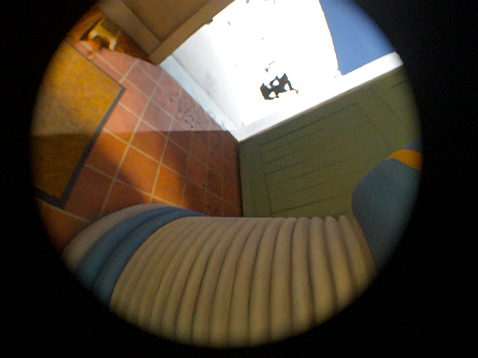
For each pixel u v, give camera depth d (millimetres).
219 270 219
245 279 192
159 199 662
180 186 782
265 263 202
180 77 1162
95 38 652
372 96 1014
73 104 495
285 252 210
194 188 856
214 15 826
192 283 206
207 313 175
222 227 305
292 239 225
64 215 383
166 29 869
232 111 1823
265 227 290
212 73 1760
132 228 355
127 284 231
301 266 181
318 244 201
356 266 154
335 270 160
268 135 1392
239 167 1407
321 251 191
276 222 290
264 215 1049
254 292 172
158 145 767
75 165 446
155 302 197
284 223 271
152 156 715
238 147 1559
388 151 811
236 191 1206
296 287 161
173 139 867
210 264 222
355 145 943
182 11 805
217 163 1137
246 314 164
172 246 279
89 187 467
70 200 410
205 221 366
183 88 1146
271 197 1096
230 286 194
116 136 607
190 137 996
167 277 224
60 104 457
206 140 1134
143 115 758
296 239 220
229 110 1754
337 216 816
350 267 163
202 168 977
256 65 2962
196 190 863
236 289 181
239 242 251
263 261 204
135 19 803
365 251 173
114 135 601
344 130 1033
